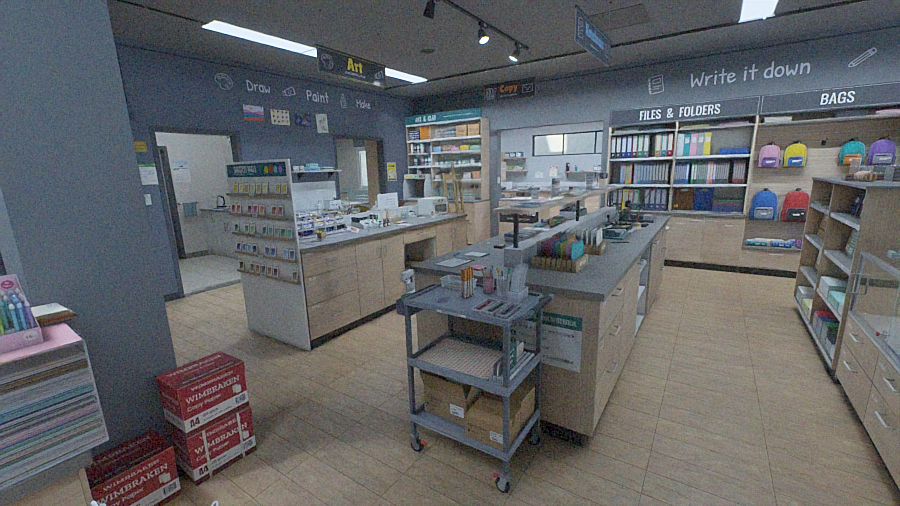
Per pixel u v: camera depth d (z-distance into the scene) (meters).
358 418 2.440
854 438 2.137
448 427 2.020
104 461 1.754
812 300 3.606
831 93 4.574
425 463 2.050
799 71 4.937
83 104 1.647
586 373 2.015
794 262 4.941
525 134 10.344
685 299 4.374
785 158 5.052
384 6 3.633
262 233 3.396
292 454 2.145
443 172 8.065
